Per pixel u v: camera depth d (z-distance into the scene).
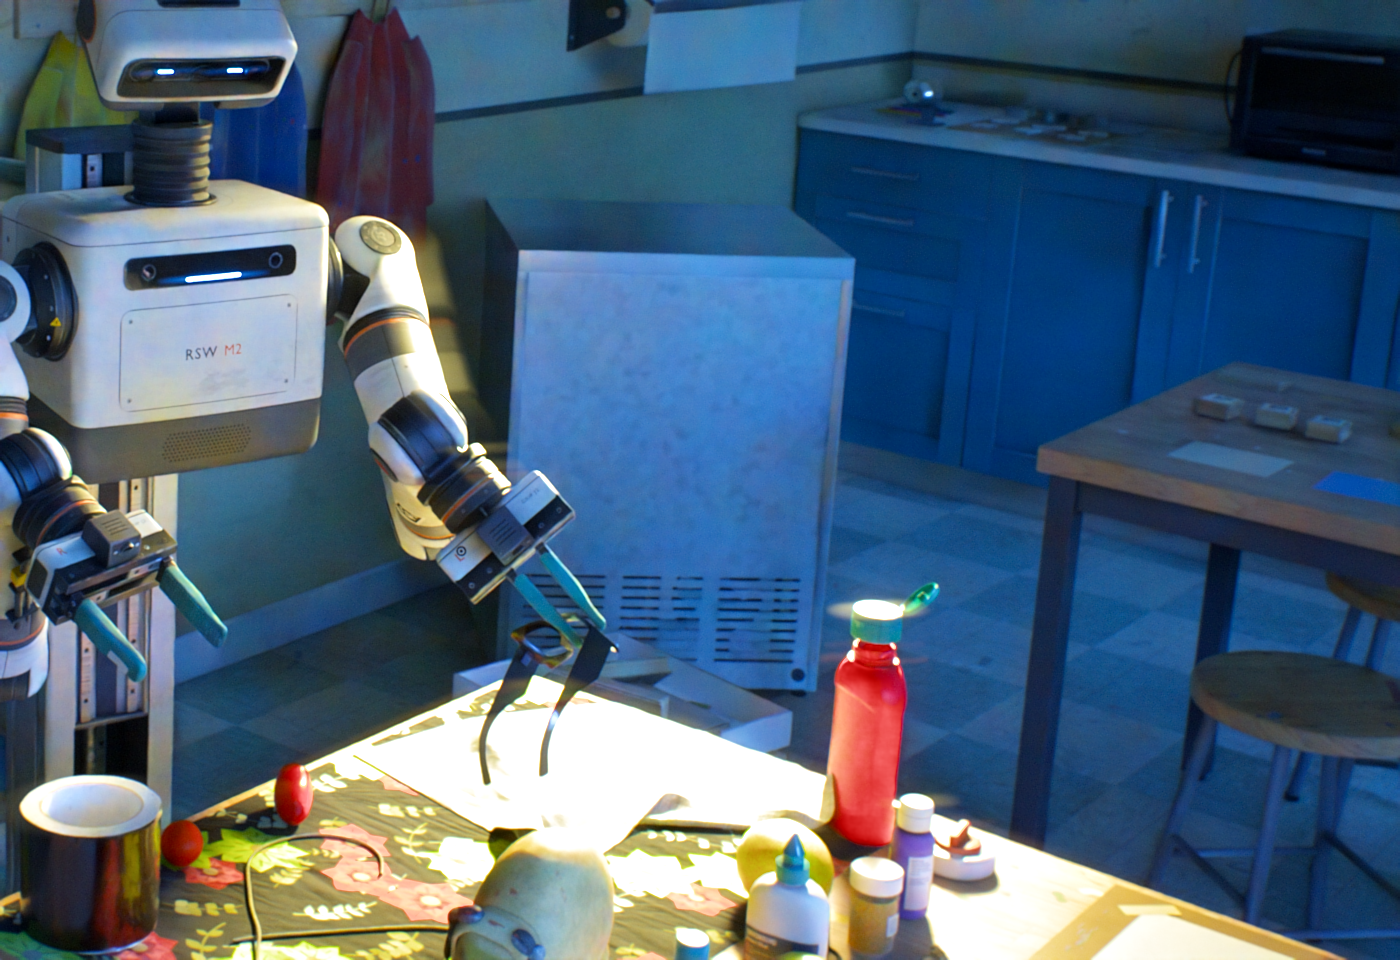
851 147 5.445
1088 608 4.766
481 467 1.853
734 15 4.905
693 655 4.181
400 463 1.855
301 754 3.897
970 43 5.821
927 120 5.391
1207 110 5.415
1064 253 5.140
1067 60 5.659
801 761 3.948
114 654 1.717
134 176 2.391
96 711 2.513
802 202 5.556
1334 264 4.754
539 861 1.611
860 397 5.540
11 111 3.639
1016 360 5.256
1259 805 3.848
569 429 4.067
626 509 4.108
